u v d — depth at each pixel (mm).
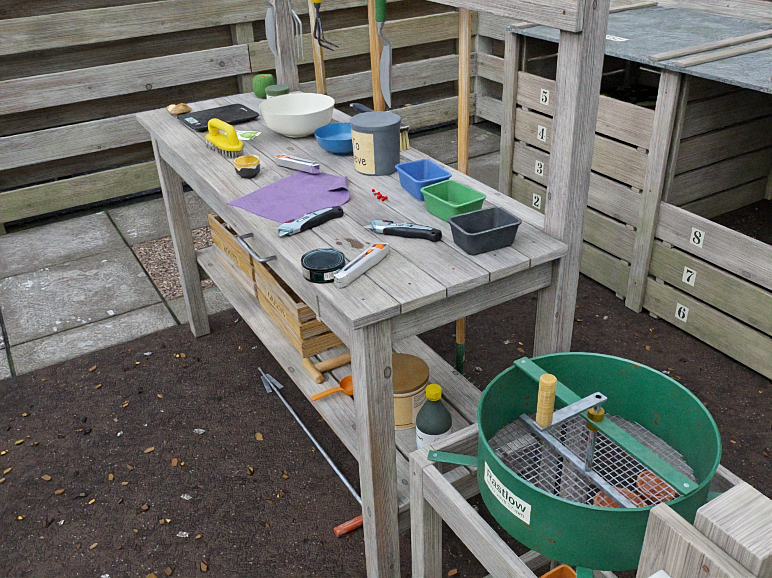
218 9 3709
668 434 1283
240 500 2040
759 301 2337
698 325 2582
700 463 1195
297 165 1841
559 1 1261
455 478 1634
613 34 2735
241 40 3859
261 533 1936
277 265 1624
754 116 2678
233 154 1980
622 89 3316
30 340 2793
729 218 2804
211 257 2612
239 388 2482
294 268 1428
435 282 1343
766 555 633
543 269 1507
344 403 1875
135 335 2787
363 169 1812
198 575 1828
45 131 3533
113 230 3623
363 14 4260
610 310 2822
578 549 1057
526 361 1289
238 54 3861
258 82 2430
